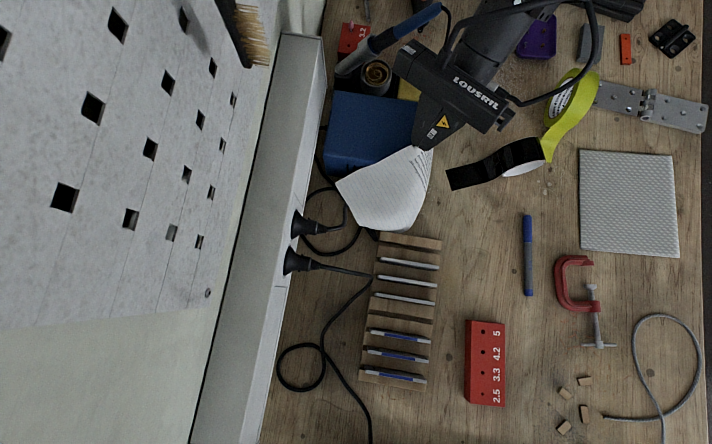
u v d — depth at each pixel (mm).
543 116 612
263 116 403
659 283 560
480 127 349
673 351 542
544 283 560
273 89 404
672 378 535
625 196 581
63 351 171
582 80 522
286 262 401
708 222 1494
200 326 321
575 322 550
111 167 152
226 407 342
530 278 550
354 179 530
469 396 507
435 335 546
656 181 585
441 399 530
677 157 598
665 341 544
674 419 525
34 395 159
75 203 137
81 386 186
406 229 570
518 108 615
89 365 189
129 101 157
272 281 364
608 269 564
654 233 569
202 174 233
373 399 530
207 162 237
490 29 348
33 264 124
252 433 389
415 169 496
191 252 235
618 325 549
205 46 213
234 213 359
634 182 585
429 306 529
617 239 568
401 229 560
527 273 552
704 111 605
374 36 514
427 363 514
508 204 584
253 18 174
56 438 177
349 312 553
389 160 492
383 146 503
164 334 260
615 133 606
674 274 563
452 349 542
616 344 532
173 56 184
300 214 425
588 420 520
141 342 233
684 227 576
